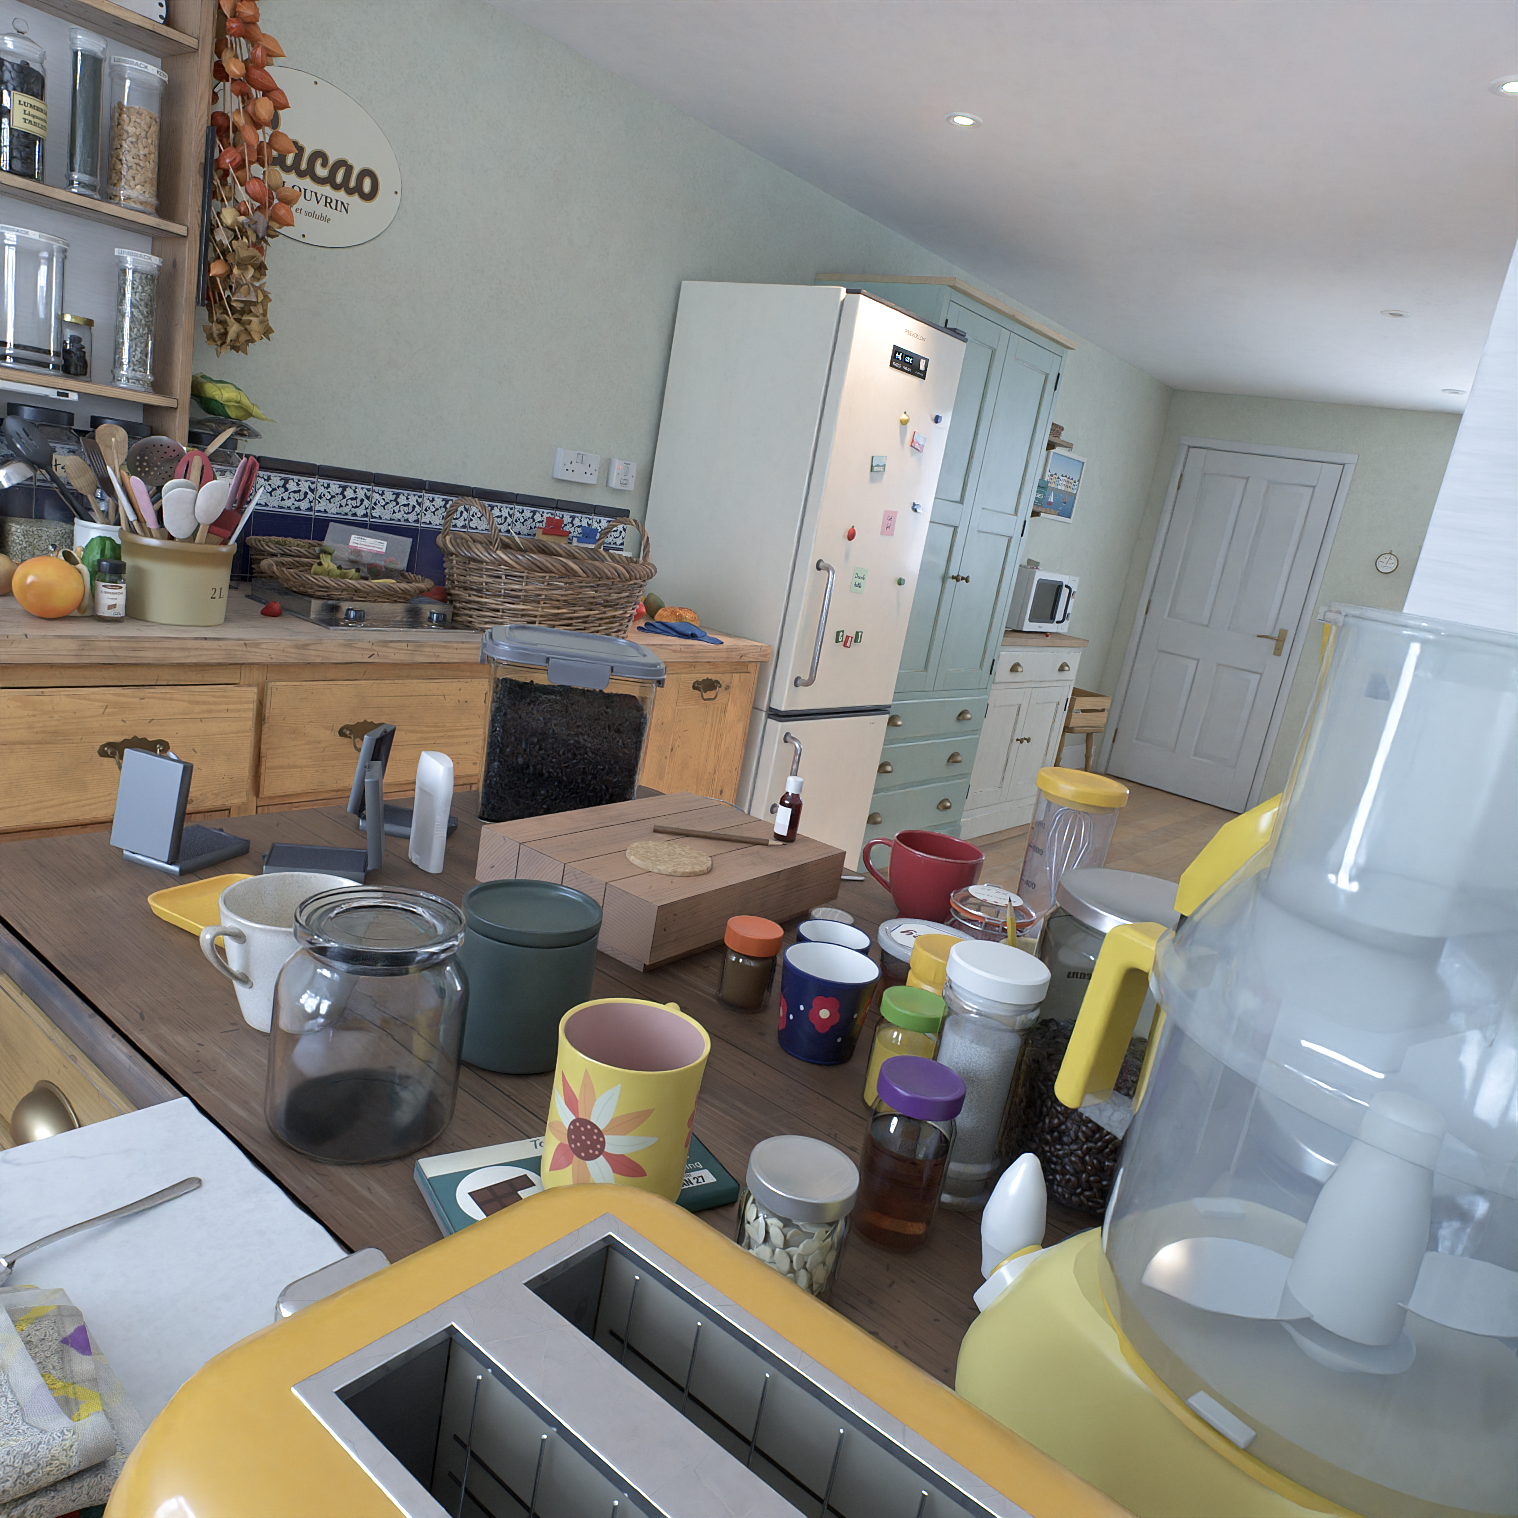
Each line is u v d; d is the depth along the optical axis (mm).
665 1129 625
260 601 2380
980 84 2655
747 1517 253
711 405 3342
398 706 2300
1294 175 2869
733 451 3303
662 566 3509
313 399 2646
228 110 2332
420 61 2617
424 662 2312
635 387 3399
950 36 2427
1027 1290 522
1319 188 2928
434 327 2833
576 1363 288
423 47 2614
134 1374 465
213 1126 633
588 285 3161
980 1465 280
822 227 3844
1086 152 2976
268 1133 684
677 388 3420
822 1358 306
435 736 2392
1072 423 5699
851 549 3298
